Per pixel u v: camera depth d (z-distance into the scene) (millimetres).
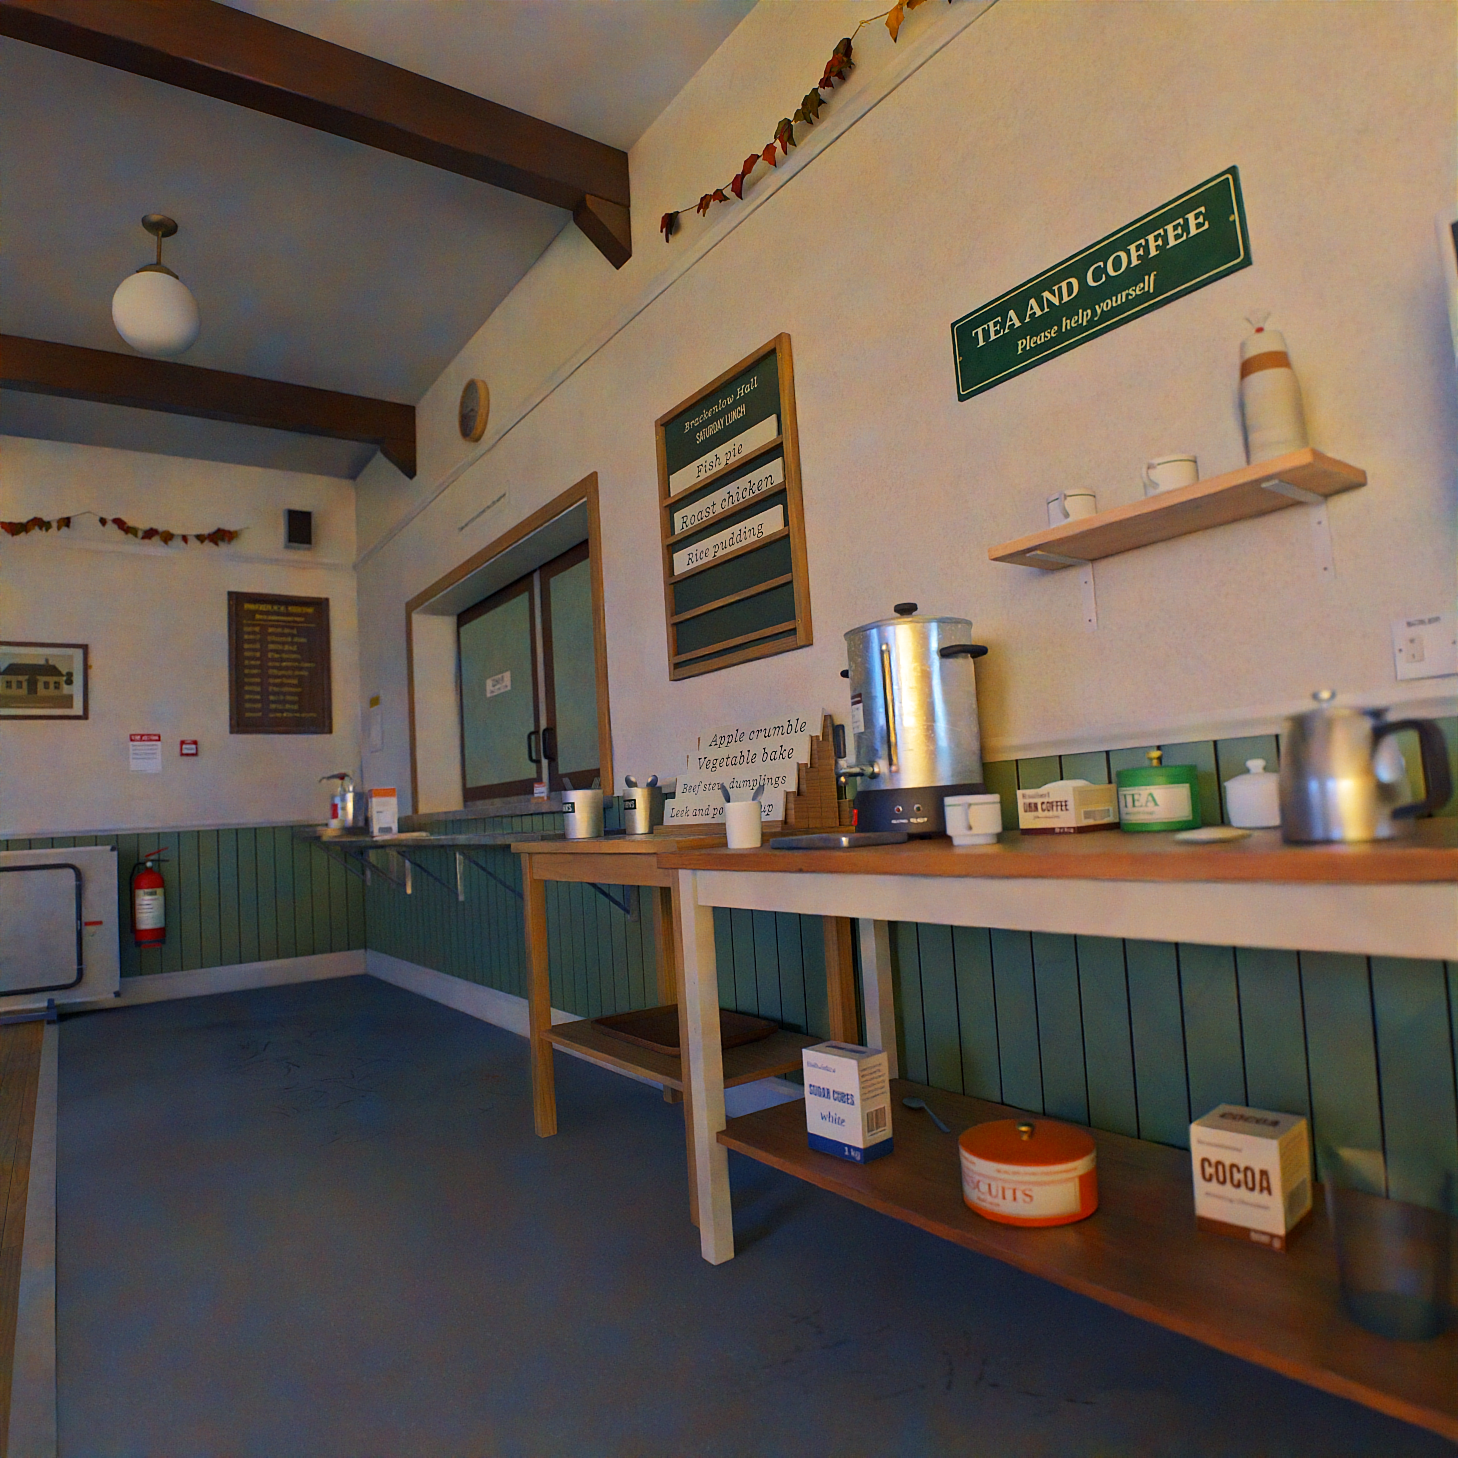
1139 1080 1611
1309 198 1379
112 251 3346
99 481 5006
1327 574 1367
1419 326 1266
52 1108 2930
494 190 3203
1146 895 1044
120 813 4915
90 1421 1294
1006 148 1835
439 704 4902
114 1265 1805
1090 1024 1691
